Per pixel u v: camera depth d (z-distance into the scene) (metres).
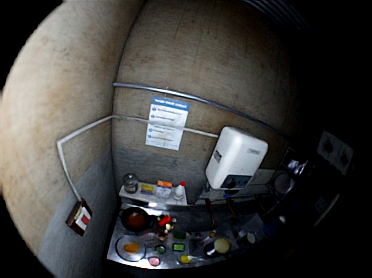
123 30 0.300
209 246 0.712
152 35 0.390
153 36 0.394
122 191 0.644
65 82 0.168
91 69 0.261
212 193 0.893
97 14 0.103
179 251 0.563
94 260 0.247
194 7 0.292
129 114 0.575
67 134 0.240
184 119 0.607
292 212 0.953
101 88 0.378
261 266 0.562
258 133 0.674
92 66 0.258
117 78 0.481
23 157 0.063
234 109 0.570
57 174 0.194
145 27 0.359
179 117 0.601
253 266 0.634
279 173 0.919
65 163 0.225
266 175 0.887
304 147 0.816
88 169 0.394
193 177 0.792
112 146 0.649
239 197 0.919
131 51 0.423
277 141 0.720
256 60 0.451
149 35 0.388
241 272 0.599
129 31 0.351
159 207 0.913
